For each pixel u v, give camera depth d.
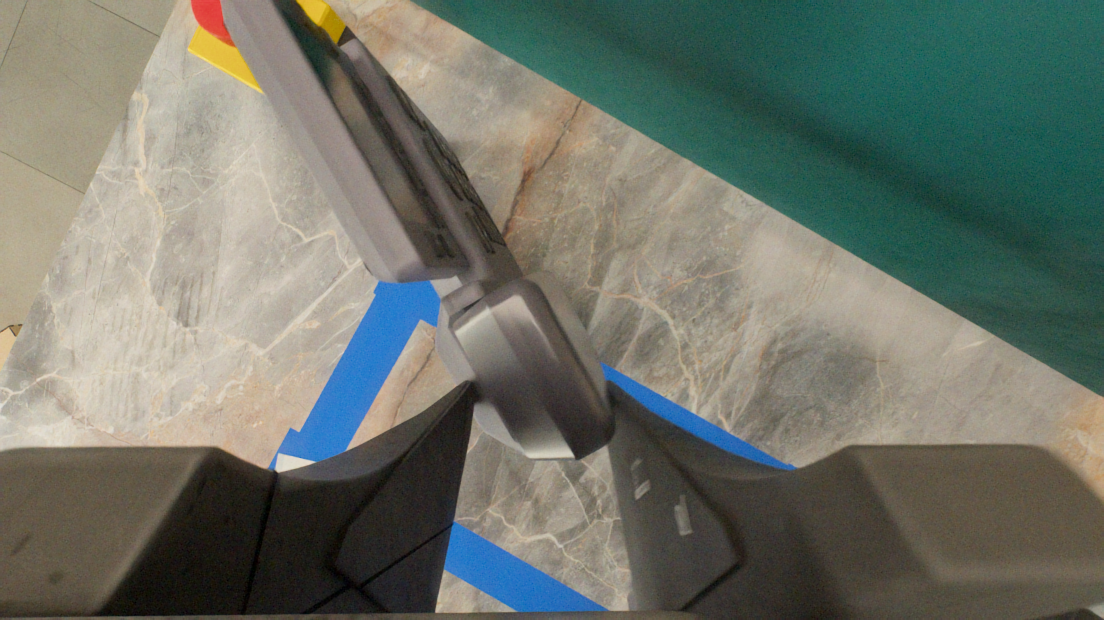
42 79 1.056
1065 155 0.250
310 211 0.316
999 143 0.265
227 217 0.318
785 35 0.266
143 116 0.314
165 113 0.314
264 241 0.318
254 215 0.317
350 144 0.115
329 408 0.324
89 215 0.320
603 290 0.315
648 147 0.308
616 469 0.127
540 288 0.108
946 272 0.478
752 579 0.053
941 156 0.302
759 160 0.441
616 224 0.312
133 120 0.315
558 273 0.315
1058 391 0.312
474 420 0.323
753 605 0.053
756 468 0.070
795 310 0.313
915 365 0.313
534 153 0.310
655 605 0.092
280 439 0.327
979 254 0.406
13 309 1.094
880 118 0.295
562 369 0.105
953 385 0.314
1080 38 0.187
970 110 0.252
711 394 0.318
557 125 0.308
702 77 0.351
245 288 0.321
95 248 0.321
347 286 0.319
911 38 0.227
